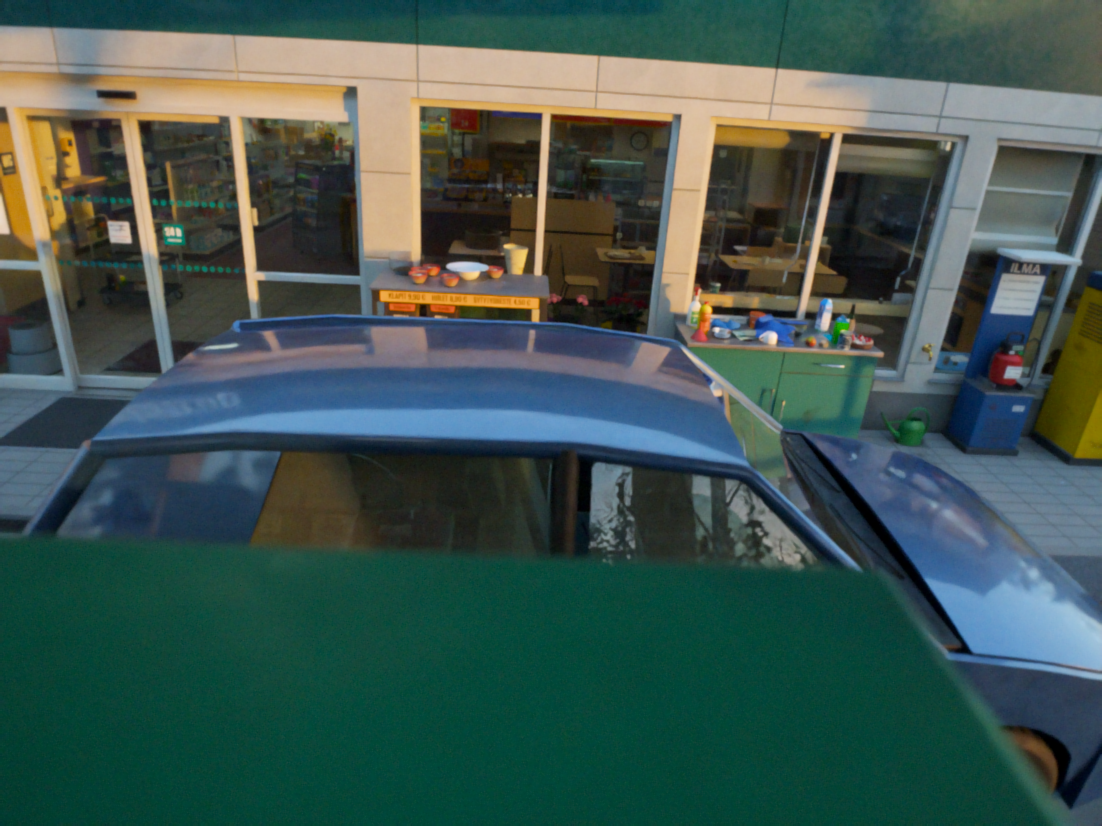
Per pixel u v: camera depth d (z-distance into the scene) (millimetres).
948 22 4675
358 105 4836
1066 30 4699
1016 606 2415
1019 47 4741
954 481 3457
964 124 4942
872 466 3274
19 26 4587
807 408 5223
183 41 4650
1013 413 5467
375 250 5243
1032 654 2217
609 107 4869
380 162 4991
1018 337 5507
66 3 4540
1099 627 2447
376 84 4784
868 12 4647
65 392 5690
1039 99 4878
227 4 4567
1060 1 4627
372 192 5073
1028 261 5019
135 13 4575
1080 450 5431
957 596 2409
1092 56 4767
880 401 5812
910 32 4699
